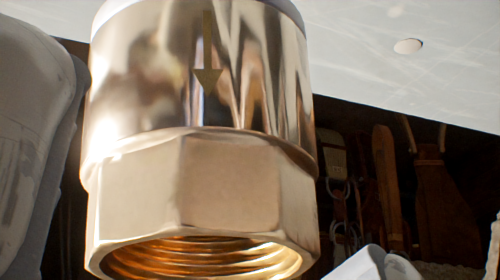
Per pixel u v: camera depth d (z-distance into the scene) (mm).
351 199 2918
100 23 99
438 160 1994
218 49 88
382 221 2166
